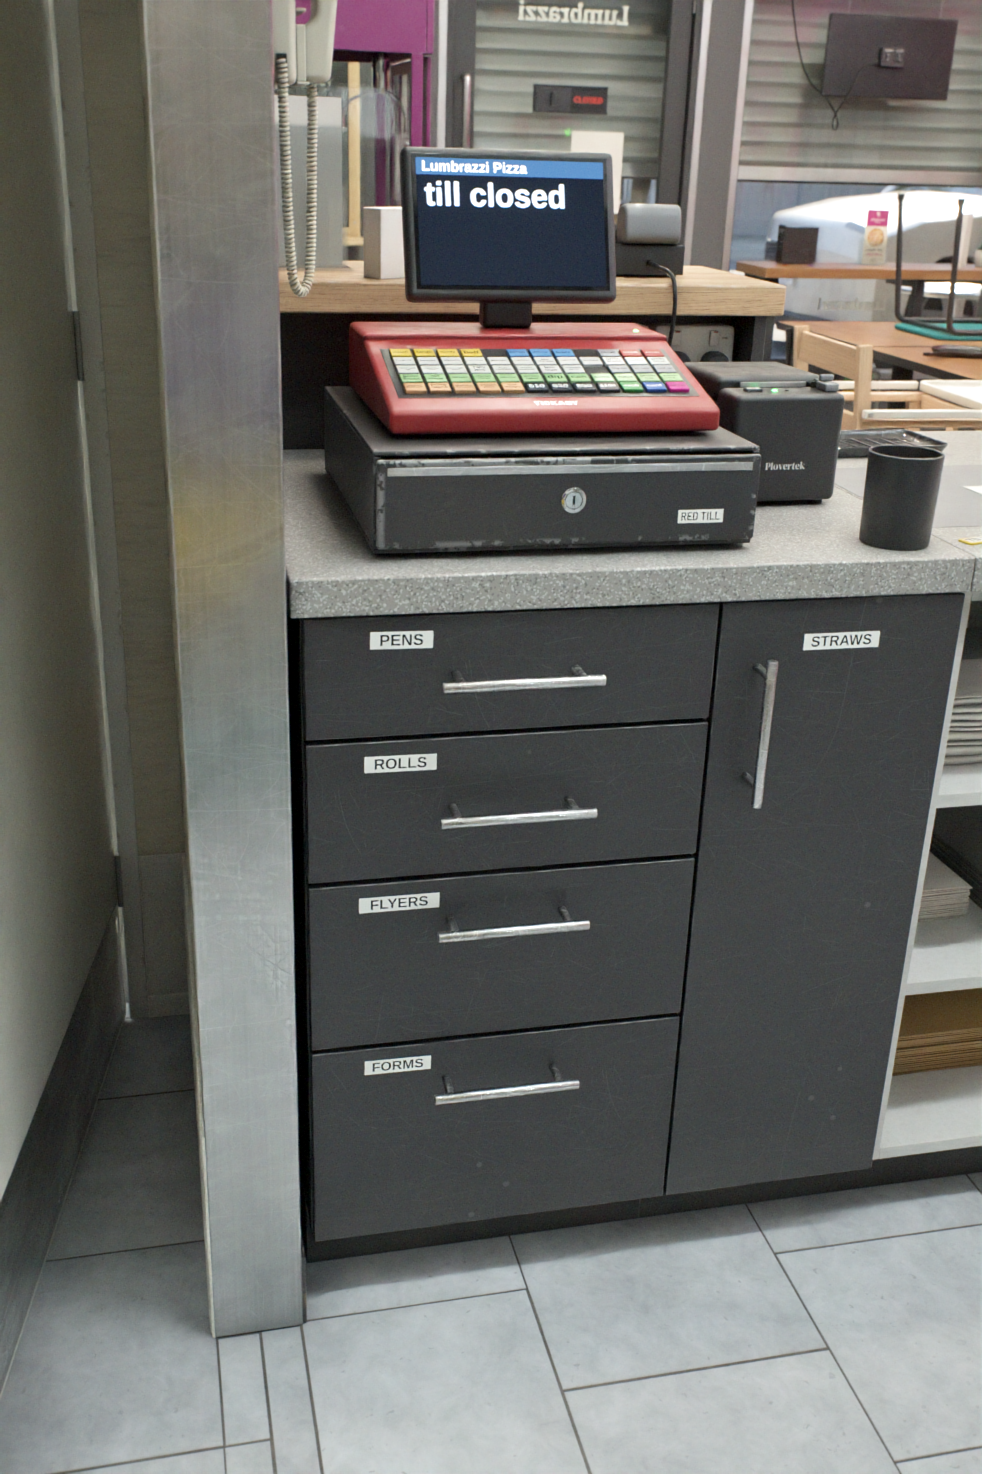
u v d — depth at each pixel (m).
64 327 1.846
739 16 5.557
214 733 1.413
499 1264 1.827
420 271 1.630
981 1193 1.984
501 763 1.521
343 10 3.595
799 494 1.736
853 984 1.741
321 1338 1.706
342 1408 1.614
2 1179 1.596
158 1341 1.695
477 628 1.457
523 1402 1.629
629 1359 1.691
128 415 1.957
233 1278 1.673
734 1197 1.937
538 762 1.531
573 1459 1.561
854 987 1.743
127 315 1.908
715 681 1.543
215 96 1.200
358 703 1.459
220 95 1.200
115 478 1.985
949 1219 1.931
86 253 1.865
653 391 1.559
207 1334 1.707
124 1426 1.583
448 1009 1.625
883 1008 1.766
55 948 1.828
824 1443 1.590
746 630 1.526
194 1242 1.849
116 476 1.984
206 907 1.483
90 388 1.929
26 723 1.677
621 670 1.511
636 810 1.580
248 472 1.324
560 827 1.567
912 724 1.618
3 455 1.571
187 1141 2.032
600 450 1.473
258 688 1.405
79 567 1.942
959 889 1.942
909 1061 2.024
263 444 1.317
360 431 1.519
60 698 1.842
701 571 1.482
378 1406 1.618
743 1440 1.590
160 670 2.103
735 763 1.586
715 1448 1.580
